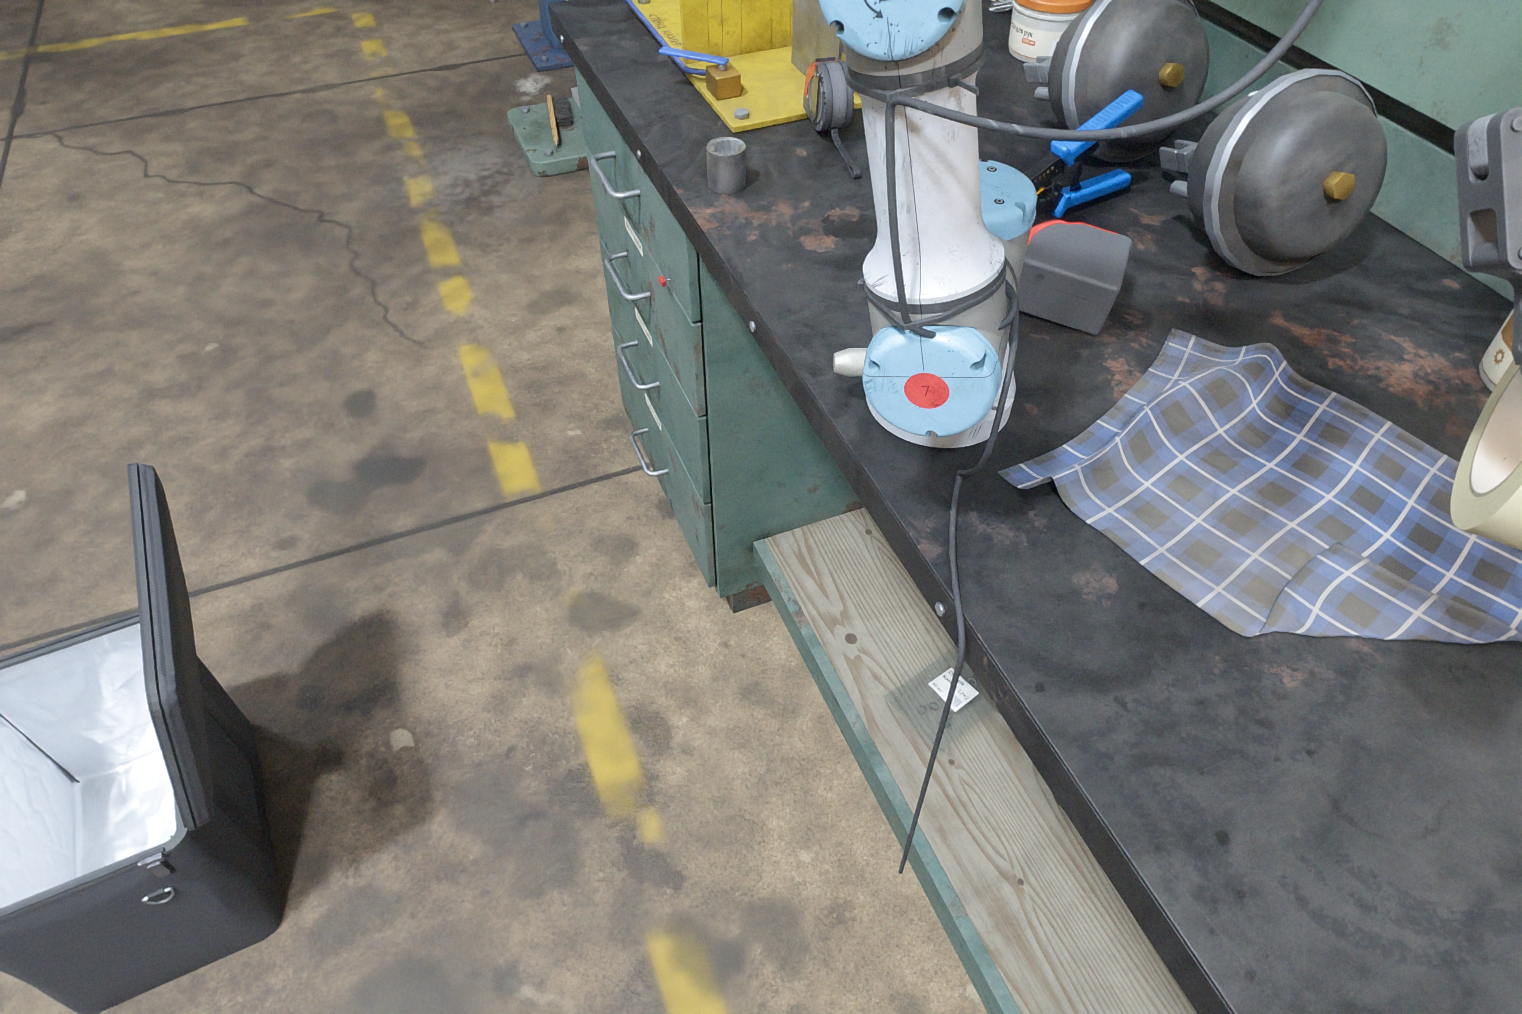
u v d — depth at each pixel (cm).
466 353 228.6
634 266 151.6
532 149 285.2
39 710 140.1
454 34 353.6
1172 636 68.0
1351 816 59.0
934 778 135.0
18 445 207.6
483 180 282.8
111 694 144.2
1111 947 119.7
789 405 144.1
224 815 130.1
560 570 184.3
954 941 124.2
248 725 158.1
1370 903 55.5
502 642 173.2
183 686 102.8
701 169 112.2
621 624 175.8
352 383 221.3
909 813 131.5
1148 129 40.7
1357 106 86.7
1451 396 85.2
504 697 165.6
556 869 145.5
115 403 216.8
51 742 145.2
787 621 157.6
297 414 214.2
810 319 92.8
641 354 167.3
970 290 58.4
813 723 162.1
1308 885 56.2
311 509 195.0
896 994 133.7
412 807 152.2
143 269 252.3
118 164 289.4
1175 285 96.5
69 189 279.6
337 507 195.3
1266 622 68.4
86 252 257.6
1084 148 99.4
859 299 95.0
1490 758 61.6
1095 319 89.6
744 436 145.0
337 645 172.8
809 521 166.4
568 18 142.1
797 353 89.3
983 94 125.2
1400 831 58.4
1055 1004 115.3
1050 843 128.7
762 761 157.4
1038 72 121.0
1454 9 90.1
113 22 361.3
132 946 124.3
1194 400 81.0
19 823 132.3
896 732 139.8
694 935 139.0
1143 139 107.7
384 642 173.2
